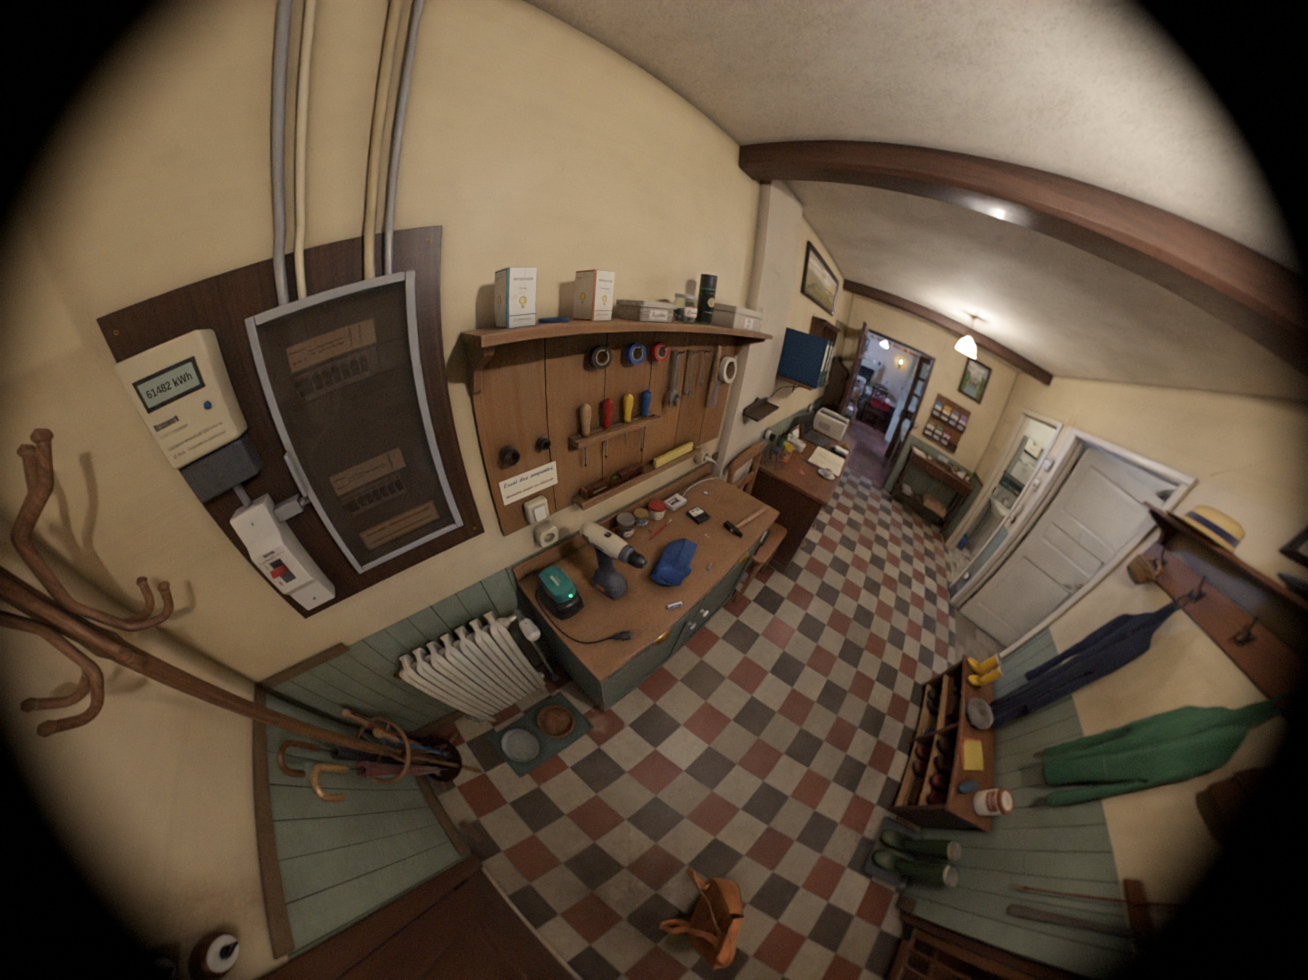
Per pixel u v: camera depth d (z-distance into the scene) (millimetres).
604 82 210
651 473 1039
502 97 156
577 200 428
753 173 620
